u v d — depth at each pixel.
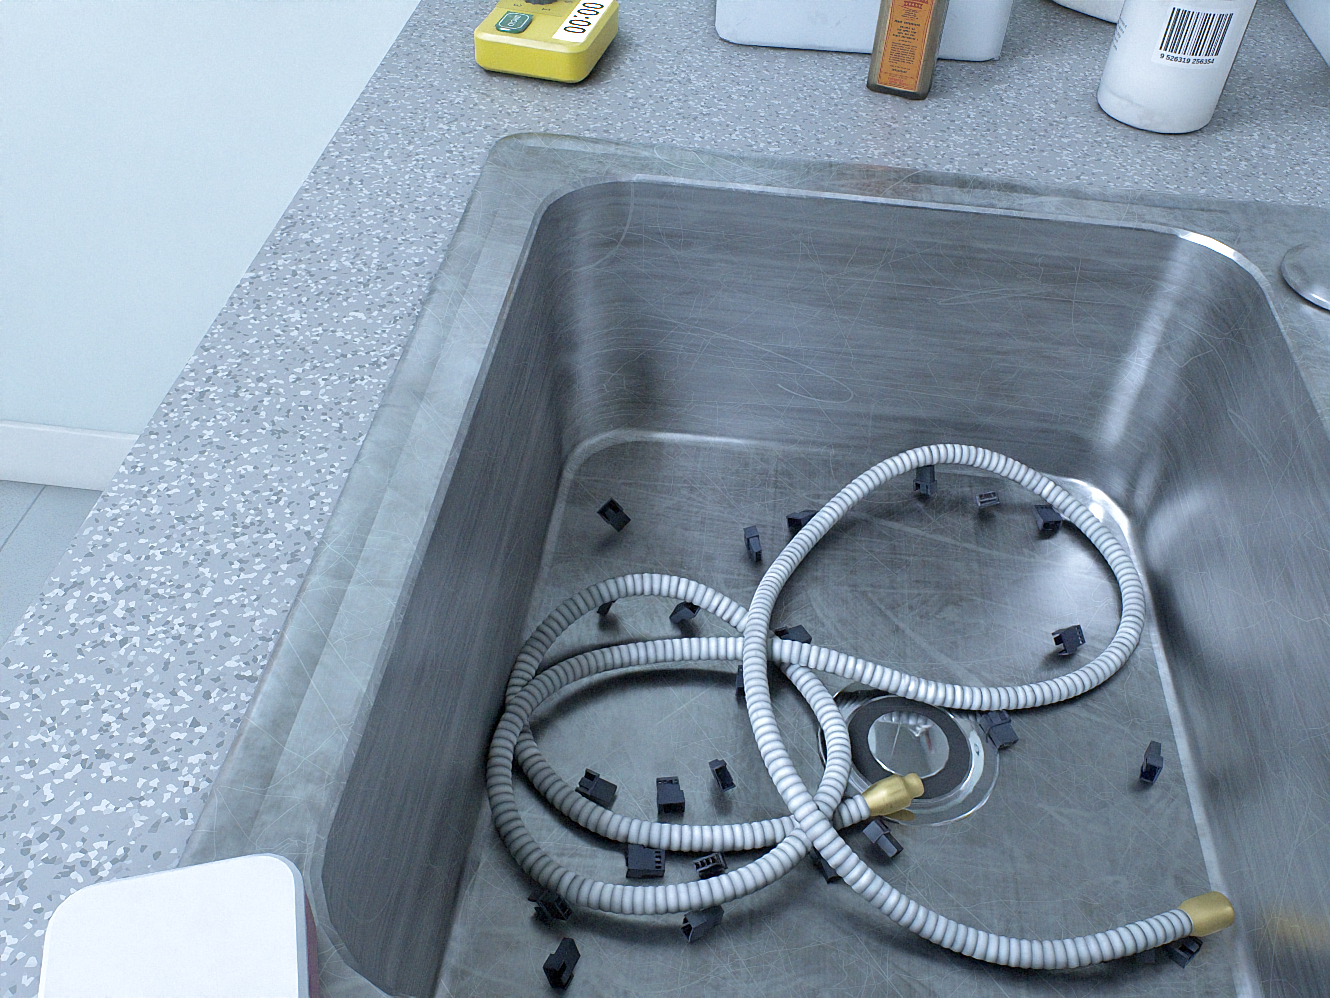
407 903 0.462
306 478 0.483
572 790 0.571
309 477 0.484
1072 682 0.631
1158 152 0.721
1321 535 0.529
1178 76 0.711
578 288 0.695
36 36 1.306
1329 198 0.691
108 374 1.625
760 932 0.536
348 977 0.336
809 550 0.695
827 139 0.712
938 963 0.529
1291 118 0.763
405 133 0.692
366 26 1.260
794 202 0.666
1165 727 0.628
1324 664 0.511
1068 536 0.727
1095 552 0.718
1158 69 0.712
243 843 0.364
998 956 0.521
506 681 0.618
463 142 0.688
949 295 0.692
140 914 0.315
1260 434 0.598
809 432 0.762
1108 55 0.746
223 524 0.463
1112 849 0.574
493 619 0.580
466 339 0.551
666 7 0.841
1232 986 0.528
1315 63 0.827
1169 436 0.699
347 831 0.389
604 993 0.513
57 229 1.474
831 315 0.708
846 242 0.678
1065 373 0.716
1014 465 0.737
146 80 1.328
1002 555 0.712
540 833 0.566
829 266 0.688
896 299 0.697
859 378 0.733
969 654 0.657
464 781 0.541
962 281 0.686
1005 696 0.622
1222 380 0.648
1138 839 0.579
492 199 0.638
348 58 1.286
